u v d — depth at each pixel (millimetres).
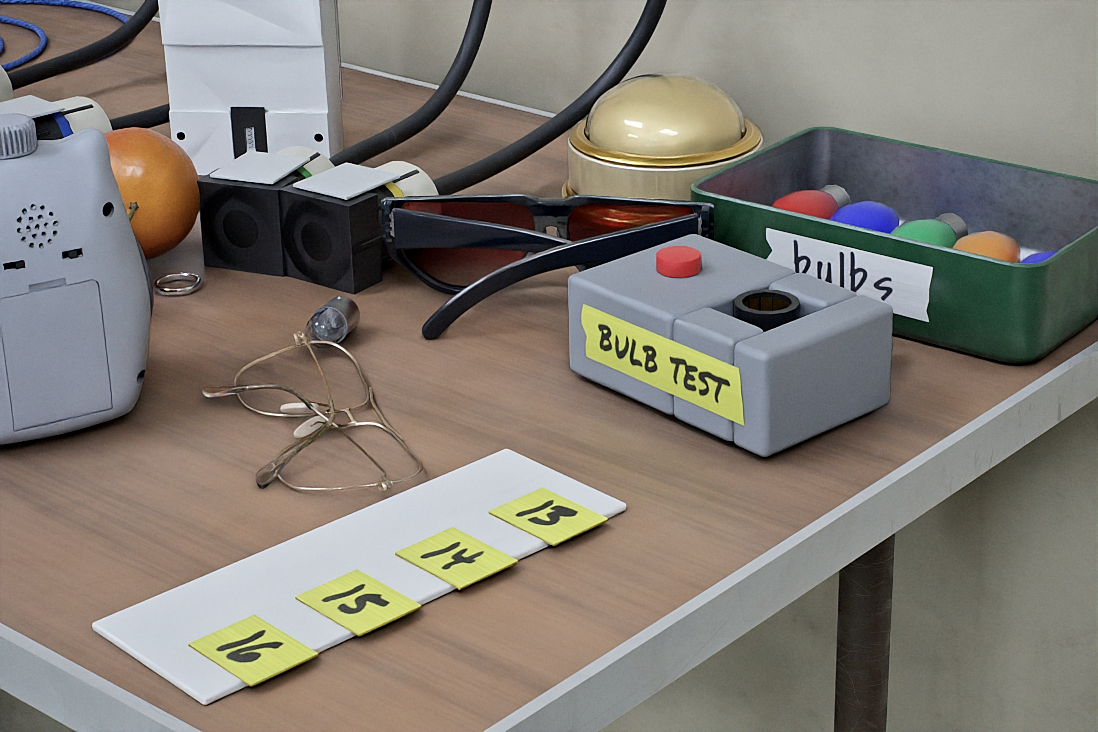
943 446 825
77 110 1108
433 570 740
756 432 810
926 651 1165
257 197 987
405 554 751
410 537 764
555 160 1137
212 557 761
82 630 718
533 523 769
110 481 815
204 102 1115
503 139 1170
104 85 1279
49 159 820
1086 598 1085
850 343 823
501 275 922
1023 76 1014
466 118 1205
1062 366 888
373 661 696
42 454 837
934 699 1172
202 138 1121
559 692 677
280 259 995
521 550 754
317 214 973
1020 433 867
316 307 964
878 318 830
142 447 841
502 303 963
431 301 967
